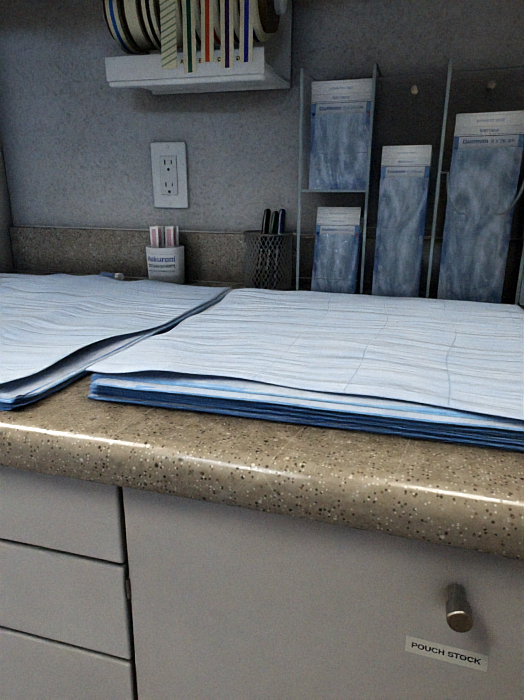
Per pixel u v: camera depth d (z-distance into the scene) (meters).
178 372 0.447
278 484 0.345
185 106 0.940
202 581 0.413
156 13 0.770
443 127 0.724
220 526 0.393
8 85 1.028
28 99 1.024
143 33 0.794
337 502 0.335
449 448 0.368
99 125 0.996
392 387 0.407
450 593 0.345
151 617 0.439
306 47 0.858
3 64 1.019
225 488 0.357
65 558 0.449
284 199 0.934
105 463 0.381
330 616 0.387
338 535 0.366
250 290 0.772
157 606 0.434
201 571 0.410
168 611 0.432
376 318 0.625
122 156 1.000
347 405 0.392
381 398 0.395
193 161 0.963
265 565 0.391
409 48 0.817
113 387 0.442
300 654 0.404
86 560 0.444
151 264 0.942
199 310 0.738
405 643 0.374
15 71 1.015
